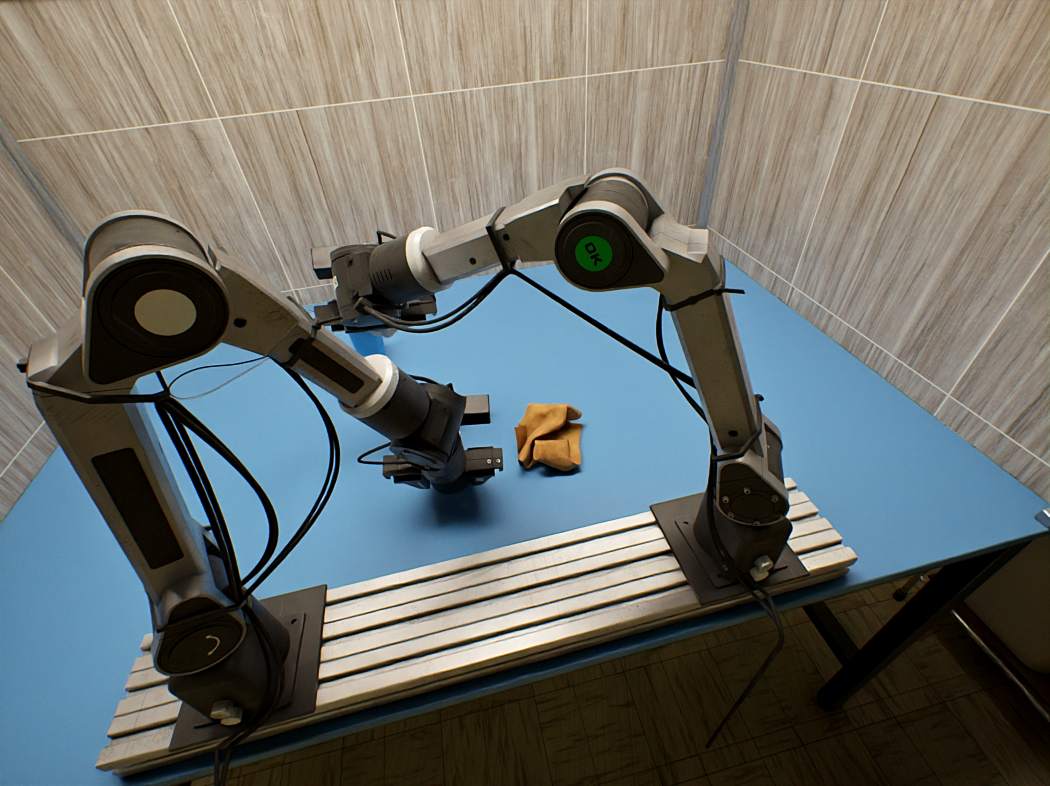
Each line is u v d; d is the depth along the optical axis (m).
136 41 0.789
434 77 0.913
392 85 0.906
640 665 1.176
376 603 0.523
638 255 0.319
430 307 0.612
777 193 0.963
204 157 0.910
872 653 0.895
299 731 0.470
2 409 0.731
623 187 0.346
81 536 0.667
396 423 0.407
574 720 1.097
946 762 0.996
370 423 0.401
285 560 0.616
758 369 0.845
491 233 0.362
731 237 1.140
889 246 0.749
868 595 1.268
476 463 0.588
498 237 0.369
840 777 0.989
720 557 0.473
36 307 0.829
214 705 0.412
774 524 0.462
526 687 1.155
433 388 0.459
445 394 0.459
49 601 0.594
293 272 1.085
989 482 0.635
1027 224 0.571
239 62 0.835
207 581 0.364
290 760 1.075
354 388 0.370
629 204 0.331
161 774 0.450
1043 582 0.933
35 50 0.768
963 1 0.590
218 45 0.815
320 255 0.551
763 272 1.052
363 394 0.378
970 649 1.154
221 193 0.954
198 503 0.698
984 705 1.067
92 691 0.511
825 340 0.897
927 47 0.640
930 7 0.627
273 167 0.946
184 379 0.940
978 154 0.606
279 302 0.299
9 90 0.791
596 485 0.675
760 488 0.421
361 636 0.503
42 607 0.589
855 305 0.833
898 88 0.688
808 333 0.917
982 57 0.582
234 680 0.399
